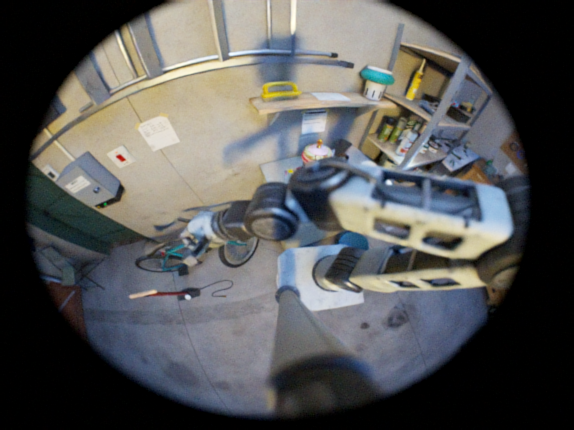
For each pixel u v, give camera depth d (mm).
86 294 969
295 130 821
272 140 839
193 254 204
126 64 251
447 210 83
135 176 693
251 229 201
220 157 827
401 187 125
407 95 644
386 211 112
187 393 497
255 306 1156
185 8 161
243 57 408
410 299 1054
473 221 64
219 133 693
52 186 505
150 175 736
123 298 1068
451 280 1059
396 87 654
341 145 963
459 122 566
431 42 316
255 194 217
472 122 559
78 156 411
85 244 1025
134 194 794
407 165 759
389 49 418
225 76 460
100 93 253
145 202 893
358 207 129
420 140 591
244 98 574
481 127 912
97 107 274
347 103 535
